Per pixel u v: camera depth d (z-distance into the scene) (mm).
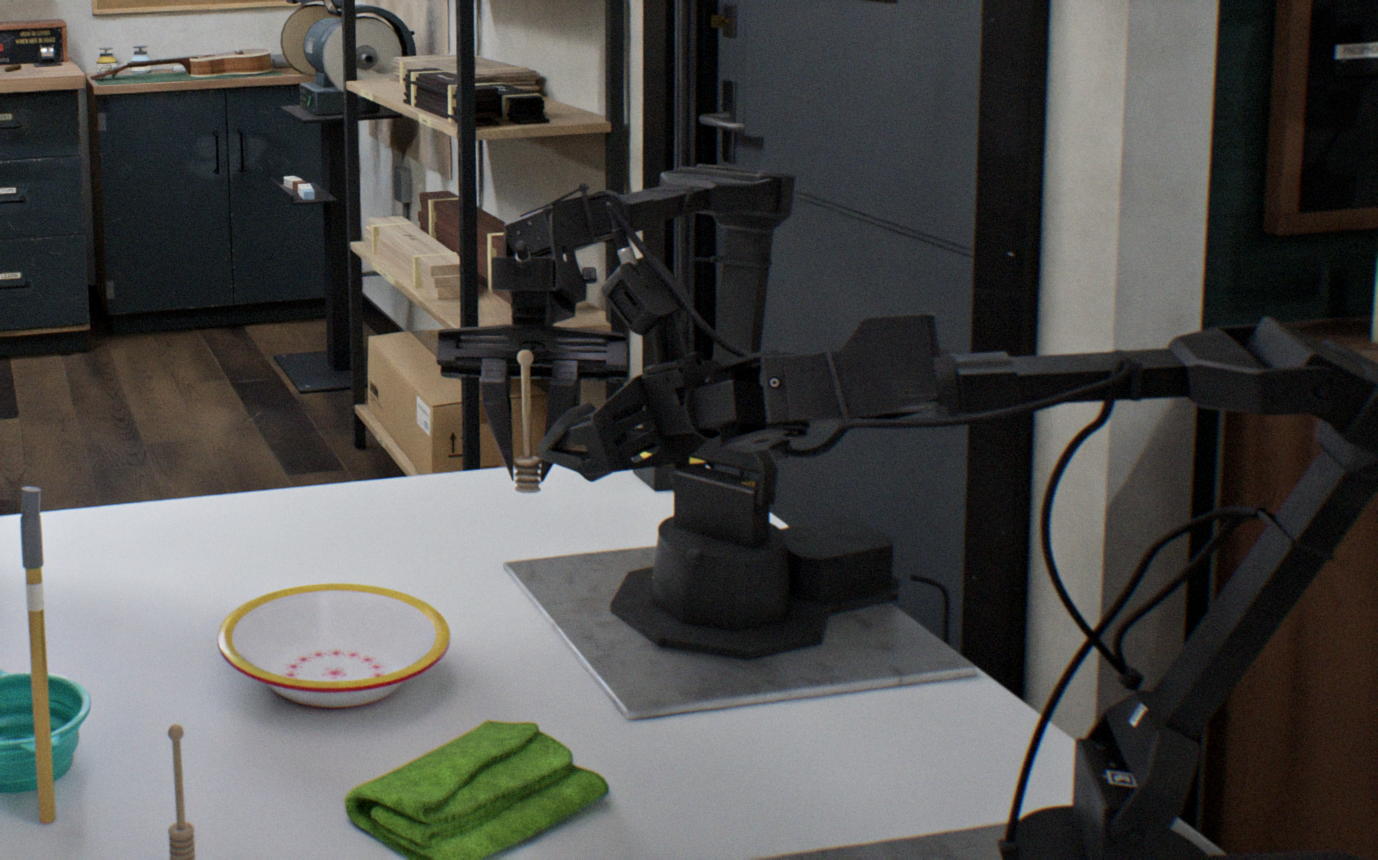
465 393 3353
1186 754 1032
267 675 1466
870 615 1633
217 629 1671
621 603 1658
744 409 1117
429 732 1452
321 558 1841
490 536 1888
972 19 2324
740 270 1627
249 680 1560
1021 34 2066
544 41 3799
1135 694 1086
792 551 1662
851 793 1333
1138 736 1054
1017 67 2078
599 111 3499
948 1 2377
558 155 3754
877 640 1579
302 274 5623
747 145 3010
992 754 1385
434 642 1526
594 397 3627
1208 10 1931
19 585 1795
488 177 4262
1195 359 1002
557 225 1358
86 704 1414
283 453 4338
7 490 4132
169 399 4841
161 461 4308
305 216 5596
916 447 2548
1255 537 1965
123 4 5794
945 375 1047
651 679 1517
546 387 3926
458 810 1276
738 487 1605
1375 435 960
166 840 1299
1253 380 973
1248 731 1994
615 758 1399
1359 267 2023
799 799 1327
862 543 1676
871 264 2643
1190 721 1039
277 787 1371
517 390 3757
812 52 2762
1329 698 1871
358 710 1495
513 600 1716
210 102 5478
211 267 5558
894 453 2611
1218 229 1976
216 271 5564
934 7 2412
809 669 1526
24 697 1470
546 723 1461
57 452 4405
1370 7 1949
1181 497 2021
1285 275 2004
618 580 1735
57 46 5594
